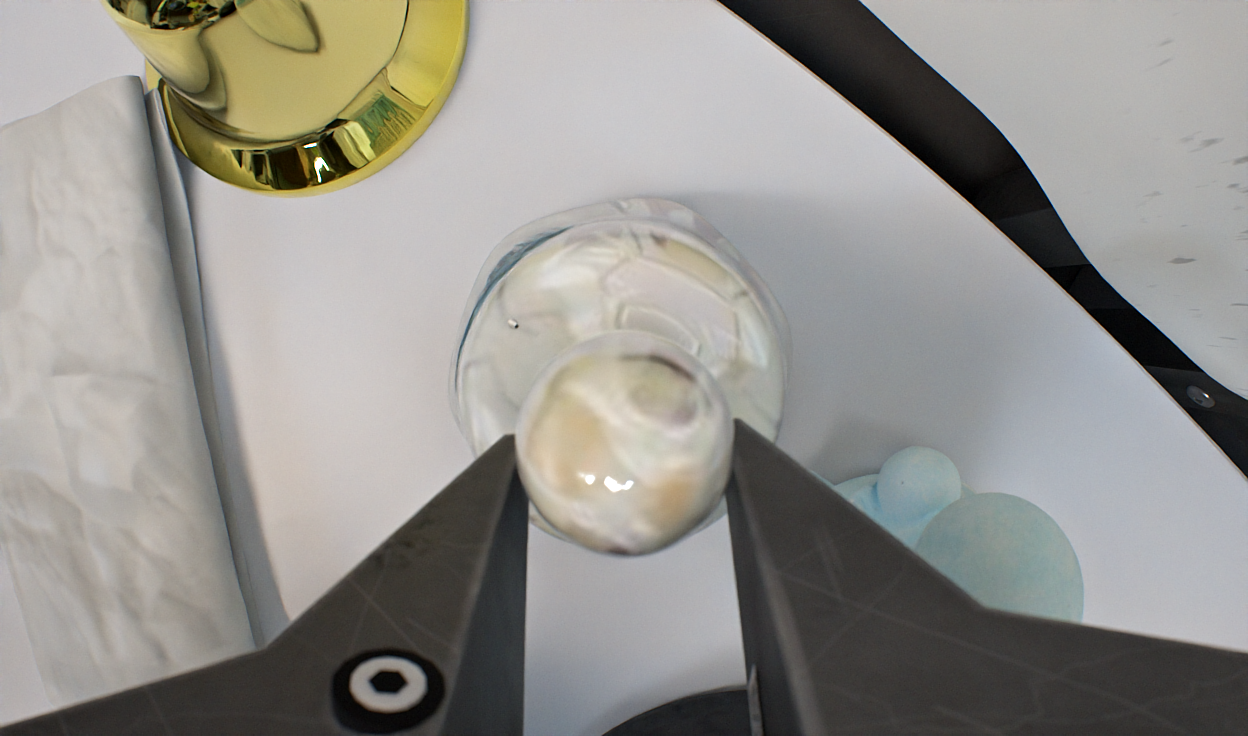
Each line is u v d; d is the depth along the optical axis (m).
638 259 0.126
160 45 0.131
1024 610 0.106
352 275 0.195
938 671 0.051
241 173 0.182
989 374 0.198
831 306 0.196
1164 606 0.204
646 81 0.192
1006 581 0.108
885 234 0.195
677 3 0.190
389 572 0.069
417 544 0.074
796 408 0.198
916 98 0.382
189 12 0.124
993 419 0.199
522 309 0.125
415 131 0.187
